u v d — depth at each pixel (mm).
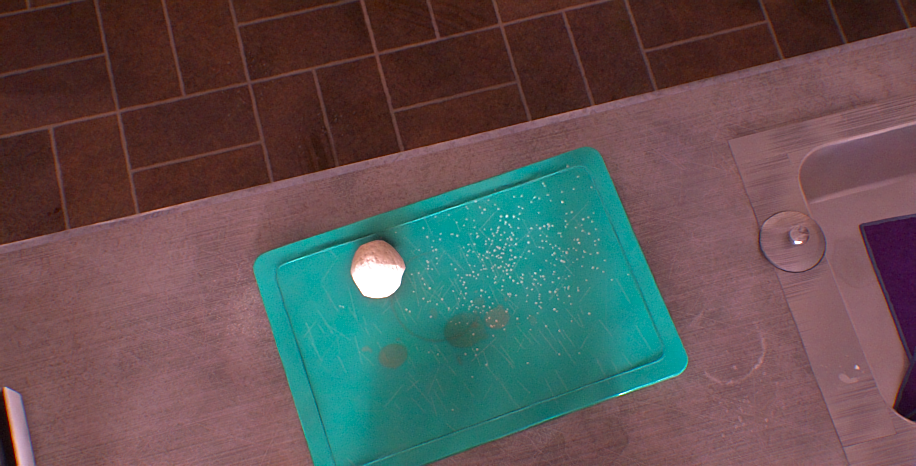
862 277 1351
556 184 1213
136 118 2251
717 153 1236
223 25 2316
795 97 1256
